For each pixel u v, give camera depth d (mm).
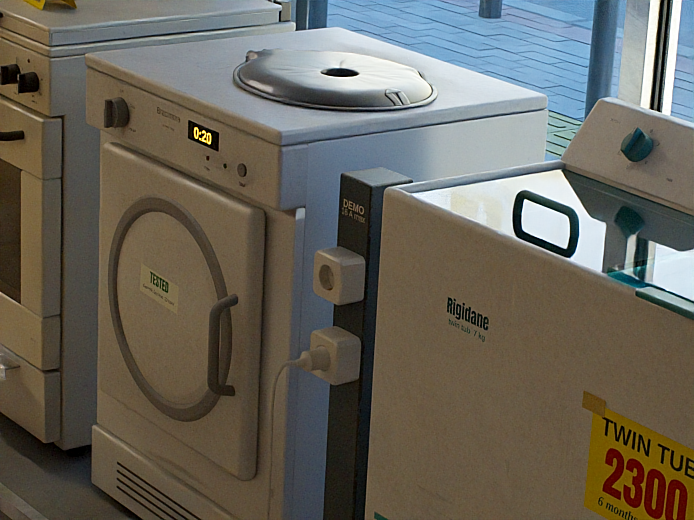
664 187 2999
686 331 2517
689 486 2553
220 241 3293
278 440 3317
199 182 3351
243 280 3256
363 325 3114
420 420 2983
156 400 3527
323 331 3145
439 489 2972
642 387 2595
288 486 3336
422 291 2932
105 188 3569
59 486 3869
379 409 3061
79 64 3722
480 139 3366
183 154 3355
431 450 2973
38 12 3790
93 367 3935
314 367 3111
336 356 3106
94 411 3966
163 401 3511
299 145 3151
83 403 3945
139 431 3684
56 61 3692
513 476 2831
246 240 3233
